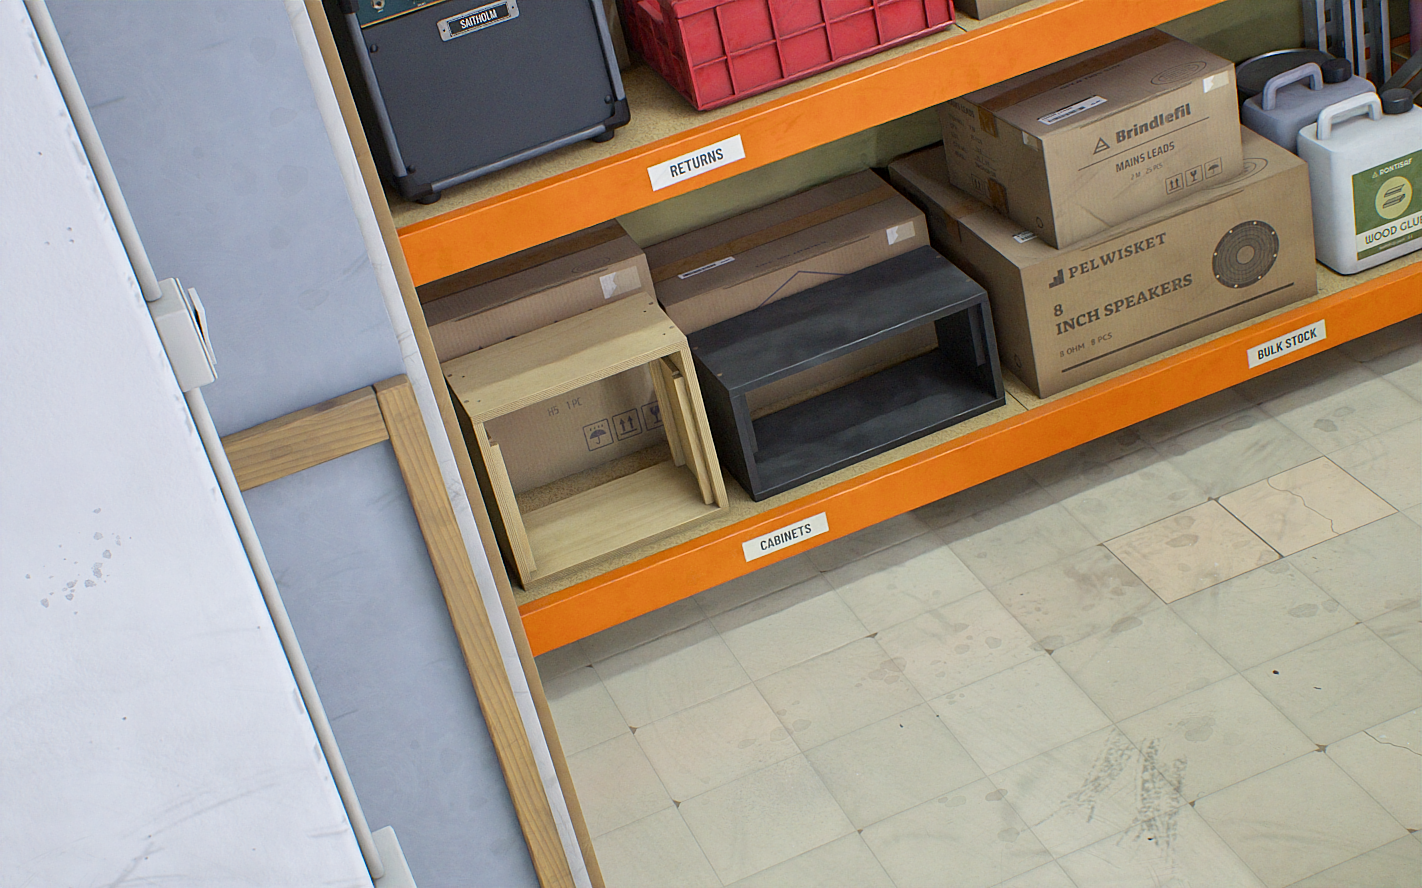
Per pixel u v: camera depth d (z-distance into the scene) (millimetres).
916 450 3625
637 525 3576
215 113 2371
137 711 2171
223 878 2287
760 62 3259
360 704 2745
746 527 3535
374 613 2697
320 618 2674
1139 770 3195
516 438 3707
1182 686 3328
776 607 3689
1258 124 3884
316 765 2268
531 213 3170
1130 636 3447
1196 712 3274
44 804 2180
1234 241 3676
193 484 2089
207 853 2267
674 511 3589
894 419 3688
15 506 2039
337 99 2471
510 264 3698
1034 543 3696
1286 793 3102
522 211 3164
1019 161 3586
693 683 3563
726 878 3176
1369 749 3143
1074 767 3226
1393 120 3740
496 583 2808
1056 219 3554
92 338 1996
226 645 2173
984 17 3348
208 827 2255
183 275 2435
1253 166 3684
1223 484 3731
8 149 1902
